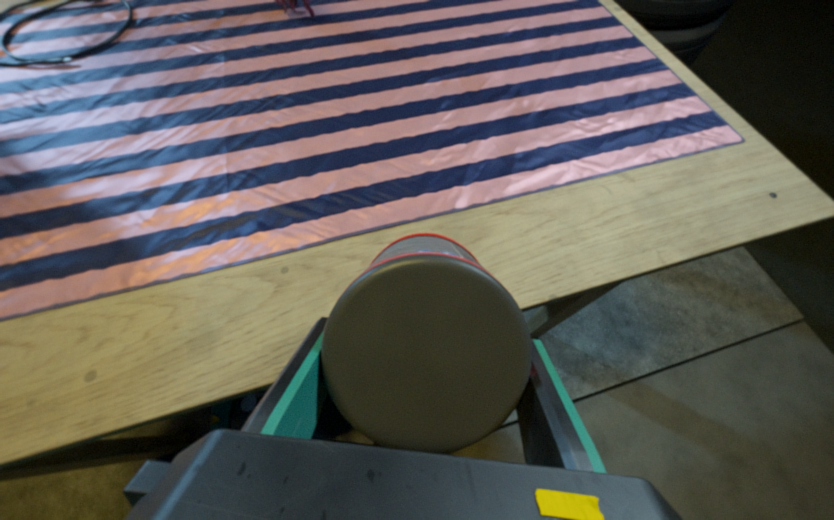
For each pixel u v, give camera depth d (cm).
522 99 40.5
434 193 33.3
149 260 29.1
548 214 32.5
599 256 30.3
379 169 34.7
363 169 34.6
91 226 30.6
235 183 33.4
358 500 5.6
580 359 103.6
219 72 41.9
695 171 35.6
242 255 29.5
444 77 42.3
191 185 33.2
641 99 41.1
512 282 28.9
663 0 78.6
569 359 103.5
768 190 34.5
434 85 41.5
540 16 49.8
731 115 40.1
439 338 10.4
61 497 84.4
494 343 10.4
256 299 27.7
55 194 32.3
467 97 40.5
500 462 6.4
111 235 30.2
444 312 10.3
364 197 32.9
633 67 44.2
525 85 41.8
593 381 100.5
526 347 10.5
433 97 40.4
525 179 34.4
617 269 29.7
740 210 33.2
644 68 44.2
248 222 31.2
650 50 46.2
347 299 10.2
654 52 46.1
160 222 31.0
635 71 43.8
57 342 25.7
